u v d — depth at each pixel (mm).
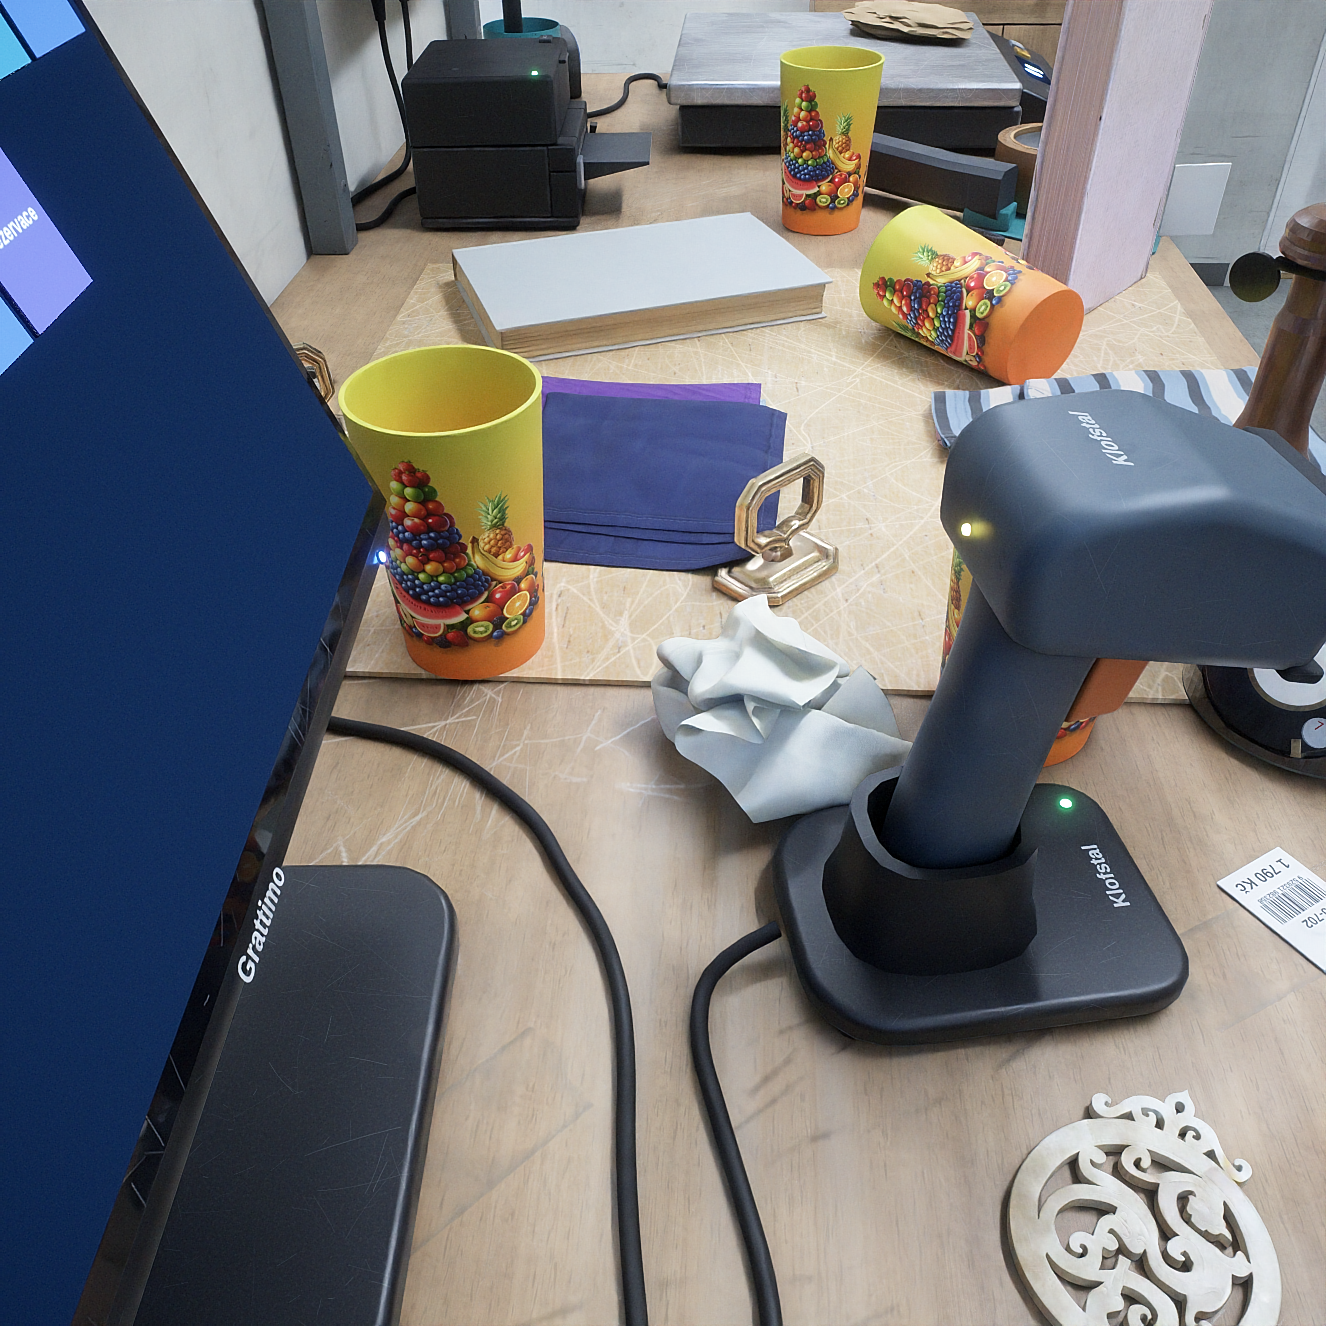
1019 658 327
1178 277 888
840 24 1276
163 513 278
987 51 1170
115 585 254
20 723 217
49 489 243
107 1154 209
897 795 383
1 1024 195
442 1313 323
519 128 931
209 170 776
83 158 287
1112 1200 340
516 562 497
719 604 569
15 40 272
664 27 2766
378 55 1117
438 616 503
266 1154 338
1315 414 2508
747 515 545
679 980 406
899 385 747
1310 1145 357
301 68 861
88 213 283
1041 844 431
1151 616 299
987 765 351
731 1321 320
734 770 451
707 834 458
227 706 281
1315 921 420
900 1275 329
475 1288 328
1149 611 298
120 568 257
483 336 811
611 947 410
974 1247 335
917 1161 355
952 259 731
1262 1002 396
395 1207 326
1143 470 291
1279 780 477
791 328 817
